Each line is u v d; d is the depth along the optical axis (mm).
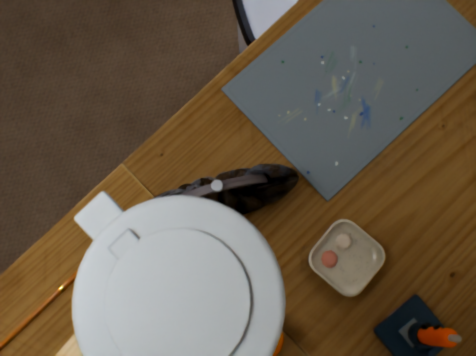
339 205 943
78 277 481
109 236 486
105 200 499
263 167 845
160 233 479
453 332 725
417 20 1002
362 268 920
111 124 1898
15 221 1836
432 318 894
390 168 955
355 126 965
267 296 476
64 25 1964
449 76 983
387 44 994
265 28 1531
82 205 940
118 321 465
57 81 1926
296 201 944
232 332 464
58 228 933
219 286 471
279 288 479
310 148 958
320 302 913
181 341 462
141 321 465
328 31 998
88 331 470
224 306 468
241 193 829
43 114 1904
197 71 1935
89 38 1956
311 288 917
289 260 925
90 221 495
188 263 474
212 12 1976
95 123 1899
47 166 1870
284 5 1544
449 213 941
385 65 986
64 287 908
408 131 967
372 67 985
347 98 975
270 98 974
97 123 1899
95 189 946
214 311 467
